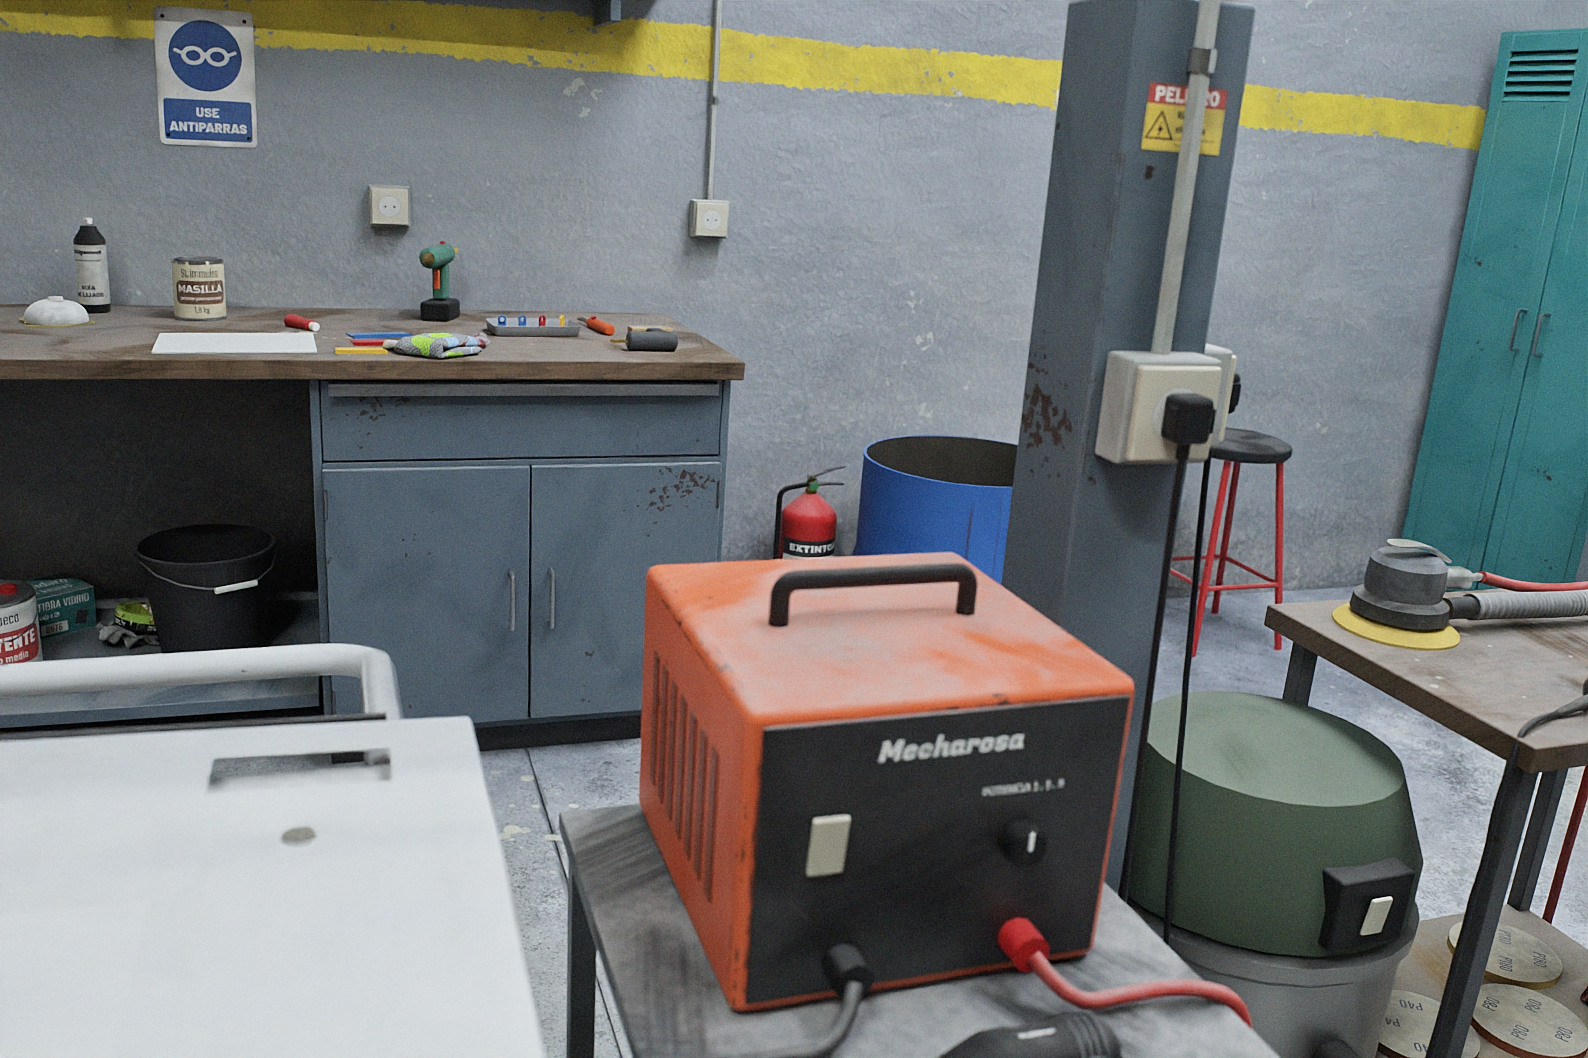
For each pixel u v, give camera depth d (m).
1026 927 0.942
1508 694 1.396
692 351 2.819
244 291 3.042
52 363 2.304
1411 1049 1.575
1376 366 4.207
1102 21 1.105
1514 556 3.930
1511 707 1.361
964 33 3.425
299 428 3.176
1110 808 0.951
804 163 3.390
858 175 3.447
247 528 2.938
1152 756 1.462
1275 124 3.814
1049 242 1.203
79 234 2.771
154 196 2.920
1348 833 1.356
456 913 0.737
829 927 0.900
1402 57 3.890
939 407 3.731
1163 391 1.113
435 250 2.916
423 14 2.990
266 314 2.948
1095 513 1.188
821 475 3.674
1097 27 1.113
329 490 2.542
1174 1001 0.955
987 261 3.643
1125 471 1.185
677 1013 0.907
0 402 2.940
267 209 3.006
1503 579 1.622
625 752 2.920
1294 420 4.162
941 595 1.078
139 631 2.971
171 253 2.966
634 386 2.672
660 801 1.084
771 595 0.980
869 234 3.506
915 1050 0.885
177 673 1.306
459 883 0.767
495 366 2.565
